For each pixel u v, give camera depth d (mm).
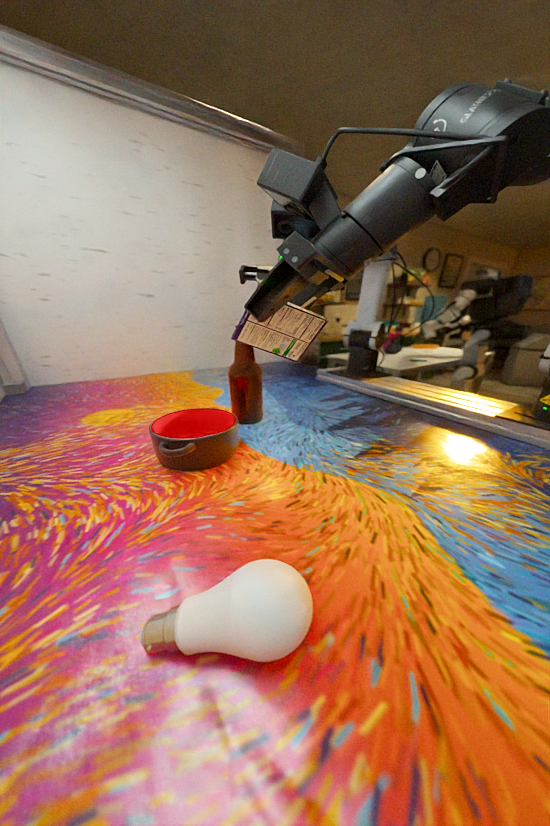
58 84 572
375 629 184
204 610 166
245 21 988
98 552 241
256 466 376
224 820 115
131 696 151
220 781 124
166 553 240
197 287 873
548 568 229
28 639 177
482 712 146
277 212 326
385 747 134
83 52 1113
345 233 222
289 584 168
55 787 122
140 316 827
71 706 147
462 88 177
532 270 4425
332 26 1003
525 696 153
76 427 494
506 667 165
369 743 136
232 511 291
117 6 943
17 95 551
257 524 274
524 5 929
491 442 451
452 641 178
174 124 690
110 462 382
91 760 130
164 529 267
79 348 779
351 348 748
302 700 150
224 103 1381
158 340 882
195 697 151
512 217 2993
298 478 350
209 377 870
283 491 324
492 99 166
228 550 244
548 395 436
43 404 611
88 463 379
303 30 1018
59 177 624
